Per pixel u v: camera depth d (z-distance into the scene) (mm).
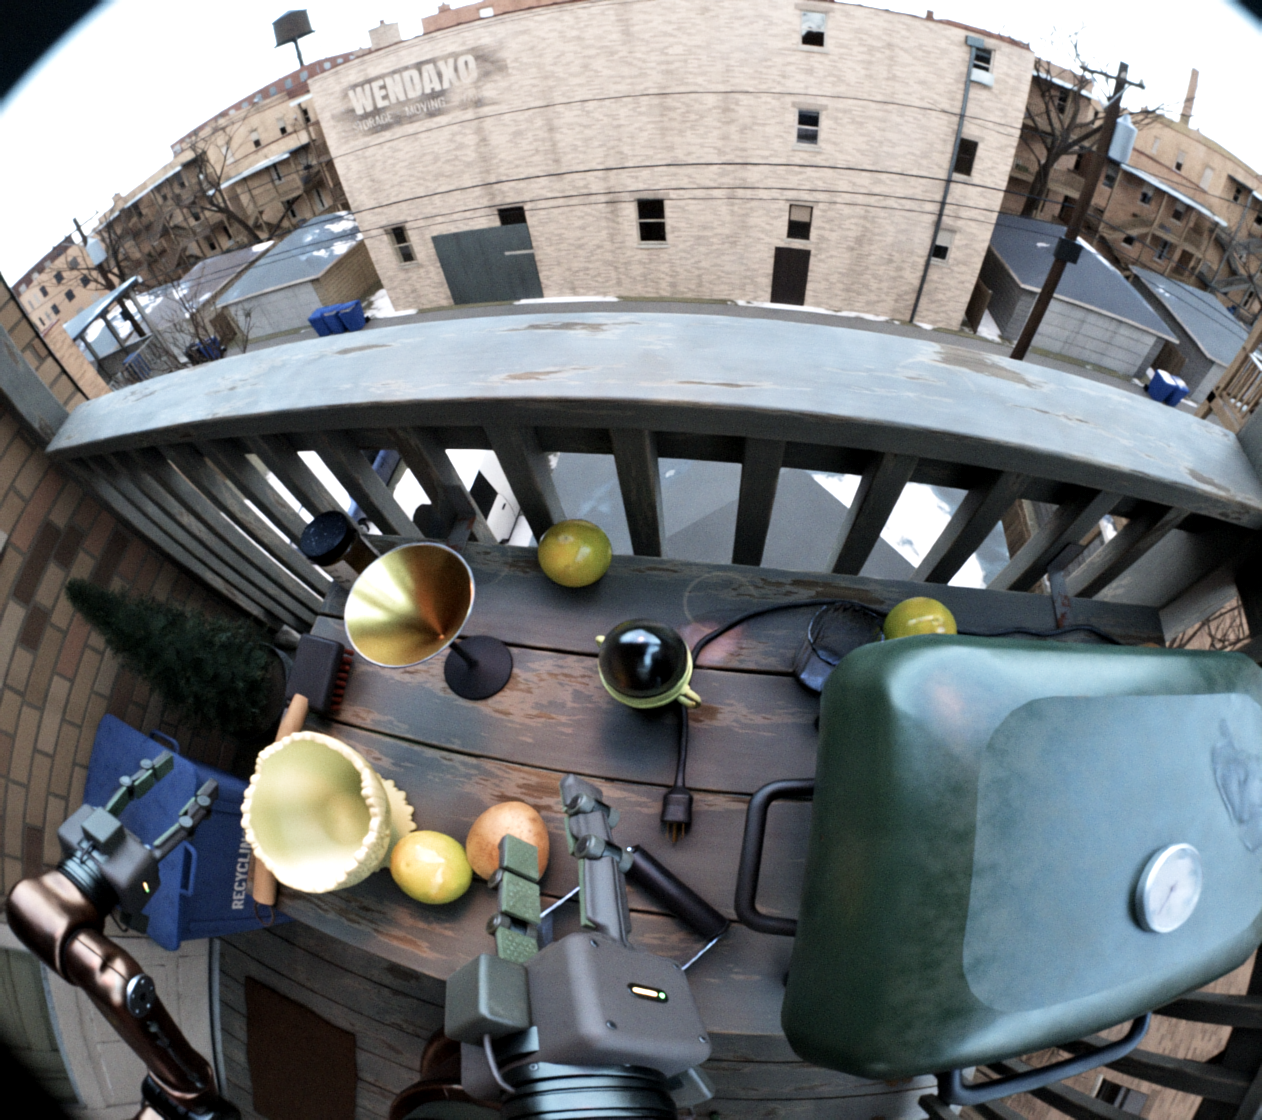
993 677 250
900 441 399
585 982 144
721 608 564
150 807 620
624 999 143
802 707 506
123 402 534
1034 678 246
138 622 735
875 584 570
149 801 626
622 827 454
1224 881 156
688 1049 132
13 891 99
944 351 434
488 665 529
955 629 472
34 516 571
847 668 320
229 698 936
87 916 152
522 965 165
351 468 588
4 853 332
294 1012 843
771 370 417
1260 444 350
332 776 424
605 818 270
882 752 254
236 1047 717
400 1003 922
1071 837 197
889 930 197
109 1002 105
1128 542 506
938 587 564
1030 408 395
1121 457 367
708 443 534
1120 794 203
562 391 413
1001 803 212
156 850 275
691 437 529
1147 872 173
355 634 386
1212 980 130
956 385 408
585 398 409
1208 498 352
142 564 939
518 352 446
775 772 475
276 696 1138
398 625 427
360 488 618
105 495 735
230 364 515
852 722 289
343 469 582
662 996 154
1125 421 392
